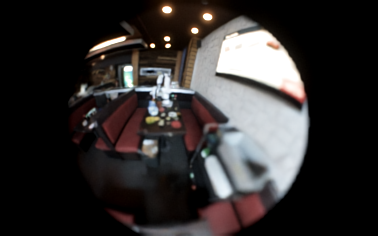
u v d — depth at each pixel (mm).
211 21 656
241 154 650
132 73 3208
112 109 817
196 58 2042
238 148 719
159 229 163
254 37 296
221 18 484
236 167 426
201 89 1955
